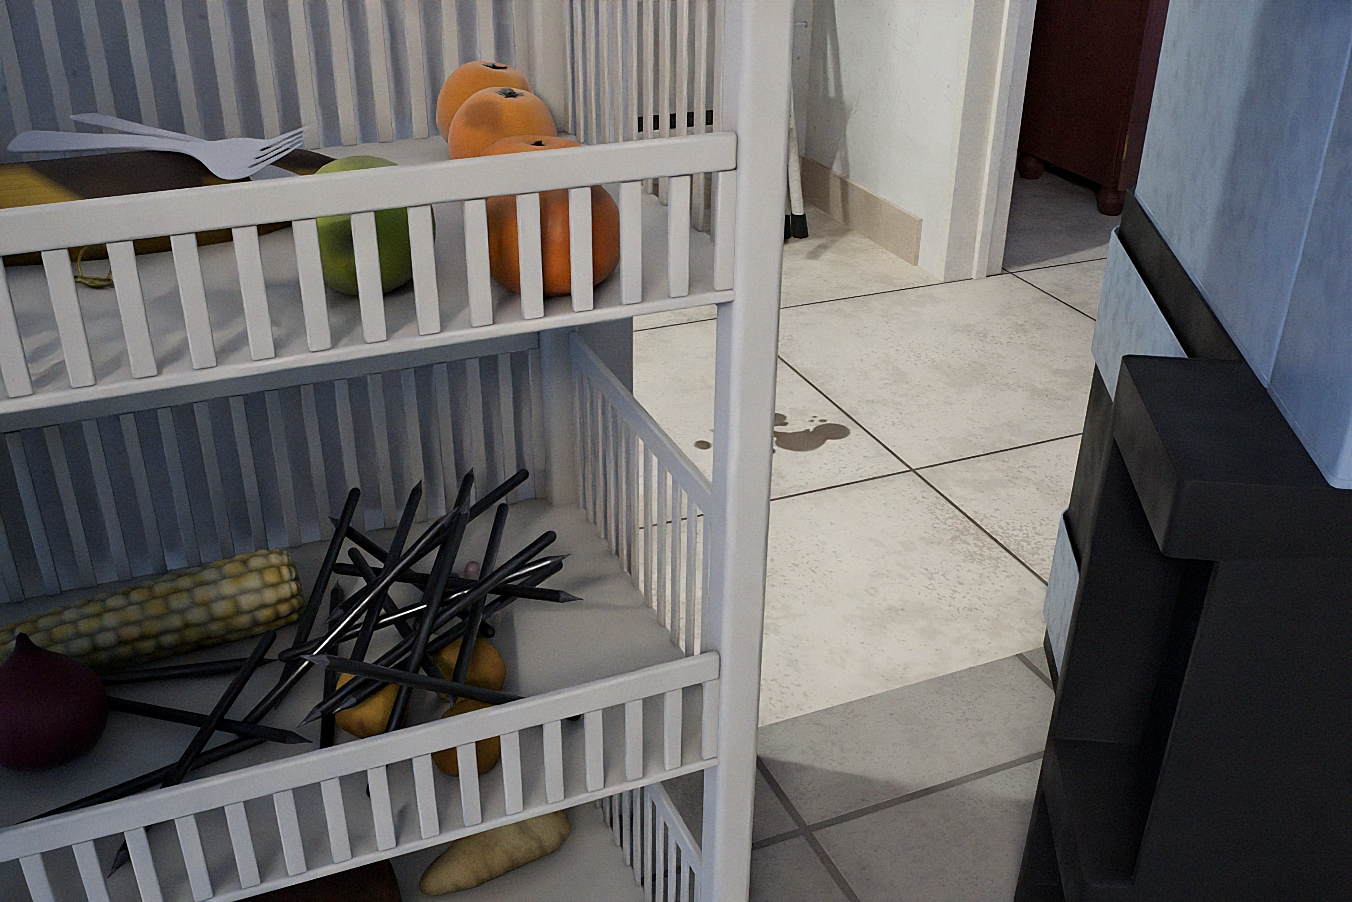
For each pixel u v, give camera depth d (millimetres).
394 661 701
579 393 885
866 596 1460
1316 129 727
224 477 866
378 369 844
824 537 1569
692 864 824
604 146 518
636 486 802
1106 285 1167
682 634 1395
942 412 1870
